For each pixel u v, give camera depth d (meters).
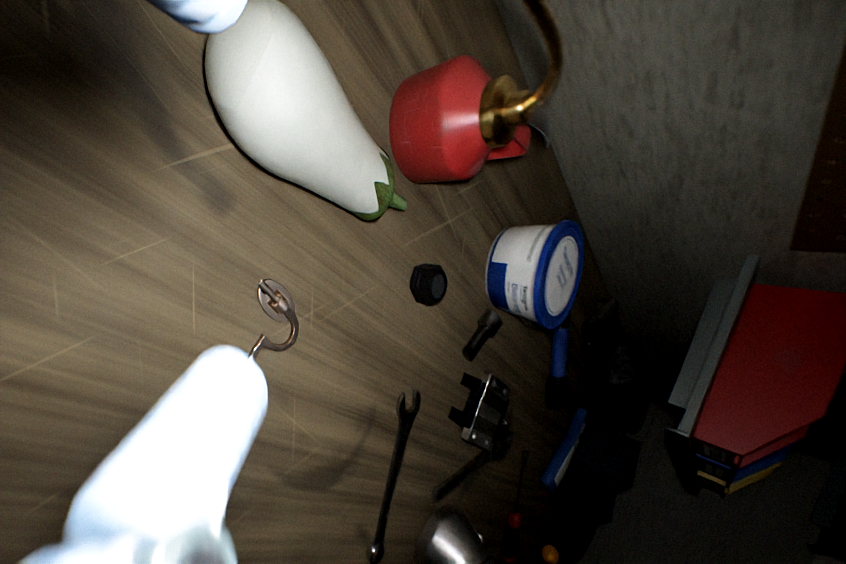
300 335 0.332
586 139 0.482
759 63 0.322
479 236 0.462
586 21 0.358
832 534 0.827
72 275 0.219
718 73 0.343
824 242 0.417
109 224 0.224
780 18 0.290
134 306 0.244
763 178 0.413
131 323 0.245
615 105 0.421
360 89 0.307
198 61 0.231
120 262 0.233
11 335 0.209
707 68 0.344
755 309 0.532
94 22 0.198
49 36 0.189
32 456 0.229
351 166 0.261
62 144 0.202
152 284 0.247
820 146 0.333
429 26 0.334
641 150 0.456
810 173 0.358
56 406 0.231
